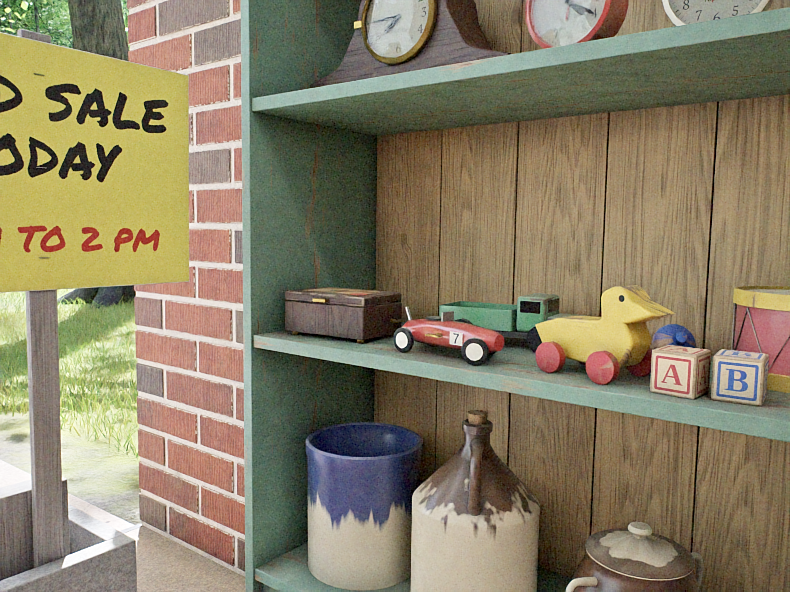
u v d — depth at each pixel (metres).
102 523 0.974
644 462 0.938
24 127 0.785
